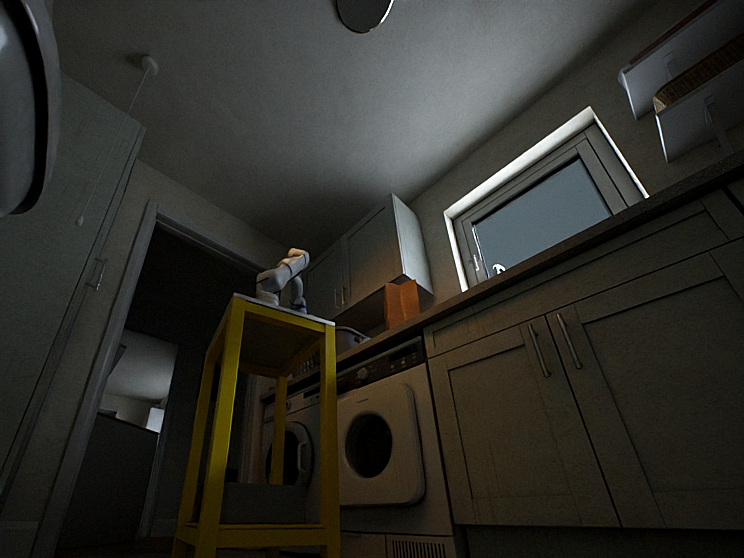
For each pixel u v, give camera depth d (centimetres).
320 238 277.5
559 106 173.1
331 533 84.5
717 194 74.5
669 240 79.4
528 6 151.1
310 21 156.3
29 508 128.9
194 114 192.8
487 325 109.9
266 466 186.3
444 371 116.9
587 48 164.4
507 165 188.1
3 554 119.3
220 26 158.1
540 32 159.2
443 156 213.9
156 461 315.3
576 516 78.0
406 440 116.7
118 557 142.2
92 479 200.5
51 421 142.3
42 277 113.0
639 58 136.6
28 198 69.3
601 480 76.3
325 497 88.5
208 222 238.6
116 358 480.1
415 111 190.4
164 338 361.6
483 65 170.9
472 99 184.8
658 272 78.7
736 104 111.2
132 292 189.7
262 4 151.3
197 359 376.7
